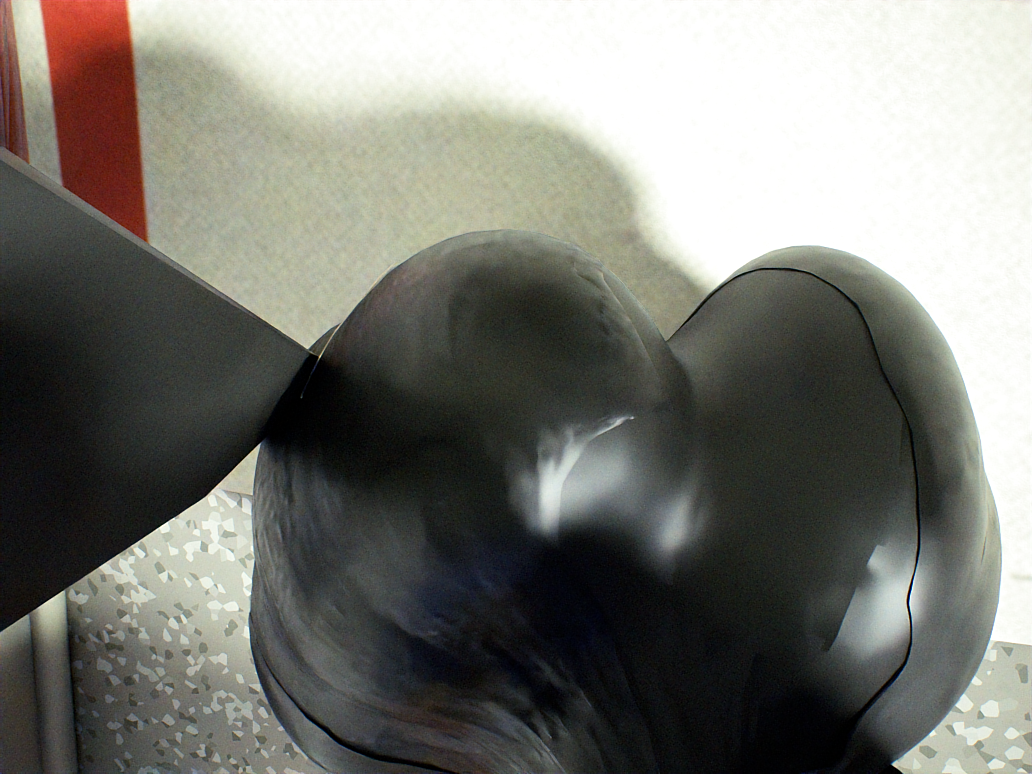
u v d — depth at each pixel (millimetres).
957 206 130
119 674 203
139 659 200
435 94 144
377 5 142
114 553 77
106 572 195
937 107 127
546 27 137
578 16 135
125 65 151
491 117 143
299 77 149
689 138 136
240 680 195
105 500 67
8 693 195
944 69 125
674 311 145
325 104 149
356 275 157
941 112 127
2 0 151
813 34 128
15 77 153
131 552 192
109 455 62
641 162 139
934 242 132
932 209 131
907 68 126
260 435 95
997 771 157
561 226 145
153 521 80
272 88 151
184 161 157
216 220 160
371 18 143
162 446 70
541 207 145
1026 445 137
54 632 199
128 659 201
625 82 136
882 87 128
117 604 197
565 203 144
